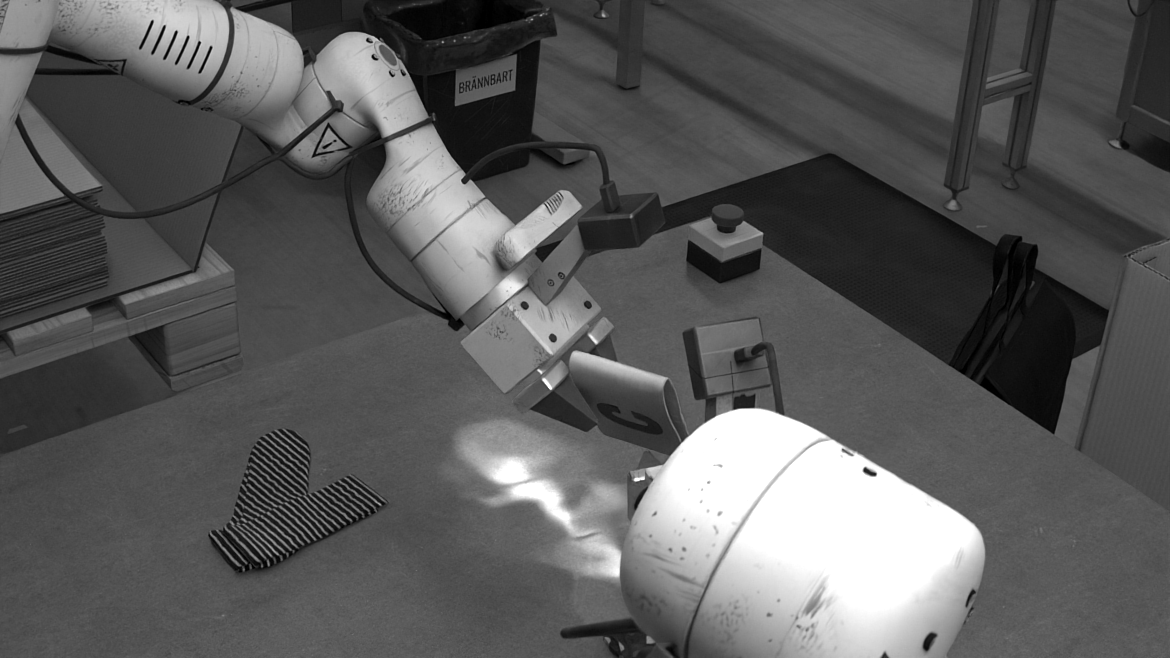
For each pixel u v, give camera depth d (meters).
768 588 0.490
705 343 0.918
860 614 0.479
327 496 1.601
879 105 4.337
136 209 1.995
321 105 1.074
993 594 1.520
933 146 4.134
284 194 3.775
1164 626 1.483
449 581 1.512
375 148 3.995
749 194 3.838
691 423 1.742
